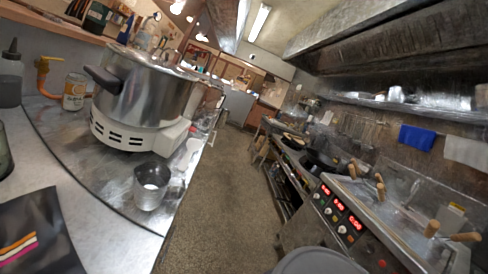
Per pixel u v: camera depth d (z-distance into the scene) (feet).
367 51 3.016
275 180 3.873
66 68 0.752
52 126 0.437
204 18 8.401
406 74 1.903
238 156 5.587
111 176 0.497
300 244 1.168
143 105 0.713
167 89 0.818
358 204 0.924
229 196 2.960
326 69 5.553
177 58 3.398
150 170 0.601
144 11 7.552
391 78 2.350
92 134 0.664
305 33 4.684
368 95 2.648
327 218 1.169
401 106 1.618
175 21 11.440
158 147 0.855
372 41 2.712
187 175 0.869
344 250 0.644
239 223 2.124
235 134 8.350
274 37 7.089
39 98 0.480
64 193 0.234
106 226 0.251
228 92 9.665
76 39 0.772
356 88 3.640
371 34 2.647
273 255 1.400
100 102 0.596
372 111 2.711
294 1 3.699
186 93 1.037
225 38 6.230
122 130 0.660
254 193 3.391
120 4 5.387
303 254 0.480
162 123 0.866
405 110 1.627
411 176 0.986
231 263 1.150
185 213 1.949
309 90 6.848
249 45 9.718
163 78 0.769
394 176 1.295
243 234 1.840
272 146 4.427
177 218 1.753
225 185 3.379
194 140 1.462
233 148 6.224
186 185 0.762
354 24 2.031
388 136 1.958
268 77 14.643
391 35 2.055
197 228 1.700
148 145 0.811
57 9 2.359
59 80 0.701
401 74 2.052
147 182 0.593
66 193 0.241
